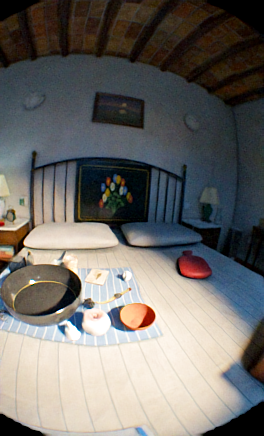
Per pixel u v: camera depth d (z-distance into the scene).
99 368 0.237
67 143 1.259
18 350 0.215
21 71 0.816
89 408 0.096
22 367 0.163
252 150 1.536
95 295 0.559
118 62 1.115
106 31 0.563
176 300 0.543
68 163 1.307
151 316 0.421
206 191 1.580
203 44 0.547
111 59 1.080
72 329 0.328
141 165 1.443
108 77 1.159
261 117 1.146
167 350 0.302
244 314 0.370
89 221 1.430
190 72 1.184
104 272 0.731
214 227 1.490
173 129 1.494
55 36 0.511
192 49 0.707
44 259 0.809
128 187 1.458
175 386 0.164
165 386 0.171
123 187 1.445
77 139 1.275
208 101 1.523
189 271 0.707
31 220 1.264
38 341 0.281
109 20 0.381
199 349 0.279
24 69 0.818
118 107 1.283
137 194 1.497
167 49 0.831
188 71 1.173
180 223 1.697
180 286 0.643
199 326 0.378
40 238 0.874
